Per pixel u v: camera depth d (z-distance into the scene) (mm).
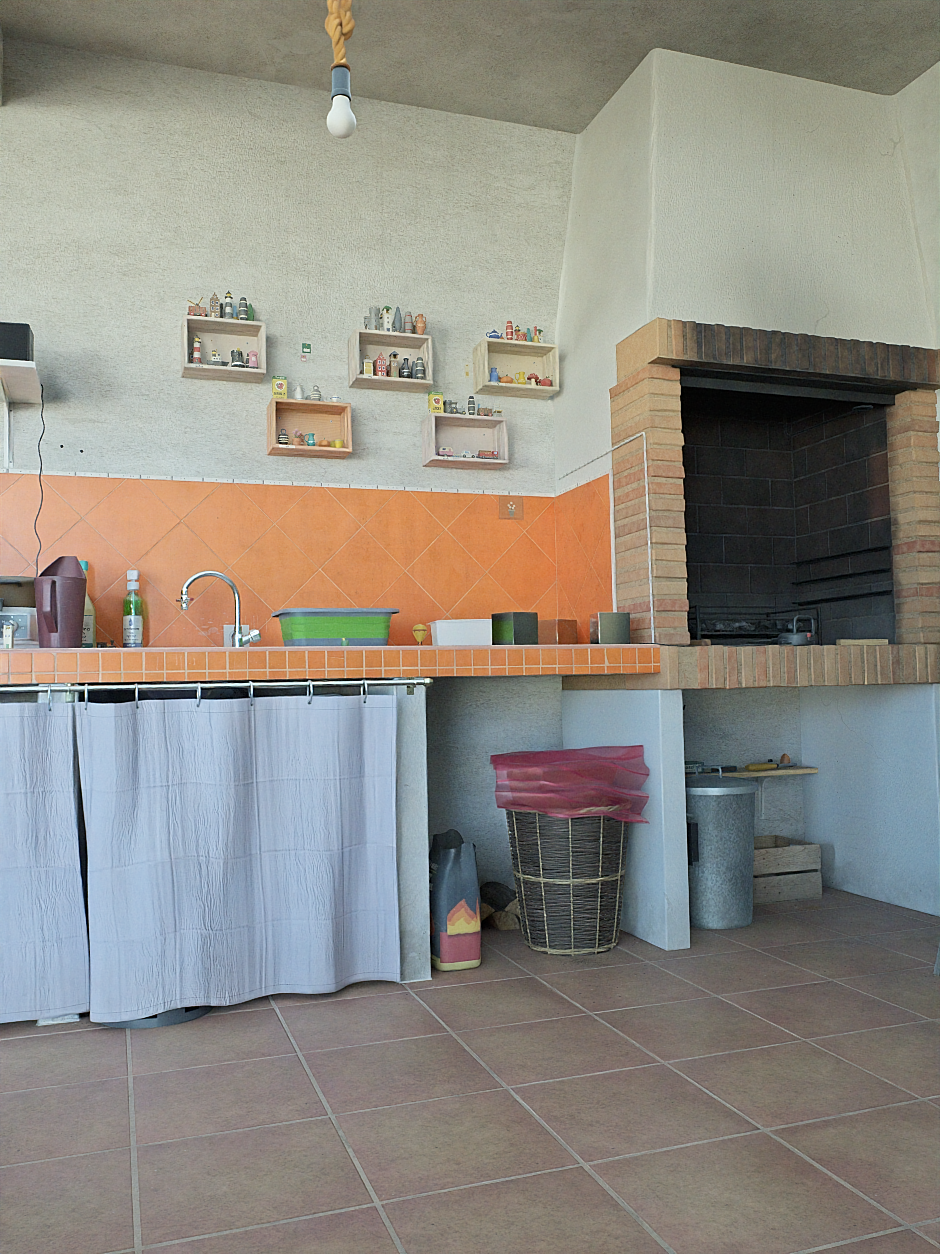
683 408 3954
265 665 2750
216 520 3452
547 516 3852
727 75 3539
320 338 3617
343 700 2748
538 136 3945
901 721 3639
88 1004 2546
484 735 3730
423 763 2892
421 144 3785
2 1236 1543
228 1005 2663
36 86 3354
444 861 2975
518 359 3855
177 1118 1962
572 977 2854
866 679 3339
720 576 4014
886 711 3710
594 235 3722
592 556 3562
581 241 3834
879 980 2761
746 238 3418
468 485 3766
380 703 2797
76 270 3361
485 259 3842
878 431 3687
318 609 3048
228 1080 2149
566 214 3964
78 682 2599
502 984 2801
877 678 3359
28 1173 1746
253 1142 1852
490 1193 1647
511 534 3800
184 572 3408
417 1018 2528
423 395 3730
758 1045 2290
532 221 3915
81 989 2537
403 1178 1704
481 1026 2459
